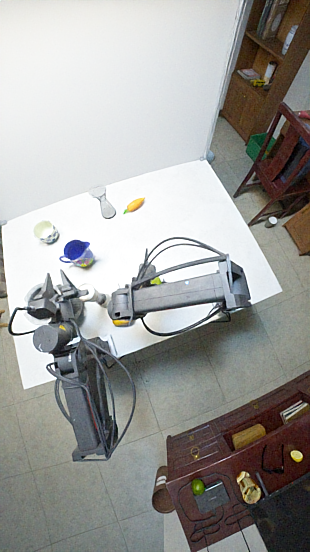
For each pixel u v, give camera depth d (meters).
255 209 1.739
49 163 0.647
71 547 1.021
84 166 0.722
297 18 1.108
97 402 0.454
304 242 1.483
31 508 1.084
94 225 0.805
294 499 0.642
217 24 0.399
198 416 1.273
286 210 1.559
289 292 1.514
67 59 0.382
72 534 1.043
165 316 0.697
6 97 0.404
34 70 0.377
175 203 0.833
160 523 1.067
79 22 0.330
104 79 0.455
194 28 0.395
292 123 0.880
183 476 0.789
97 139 0.632
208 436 1.042
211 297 0.282
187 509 0.742
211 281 0.287
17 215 0.815
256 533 0.685
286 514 0.603
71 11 0.314
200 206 0.828
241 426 1.040
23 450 1.197
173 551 0.727
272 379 1.332
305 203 1.768
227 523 0.719
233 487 0.767
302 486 0.678
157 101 0.569
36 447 1.206
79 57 0.386
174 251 0.768
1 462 1.166
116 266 0.752
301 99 1.343
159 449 1.214
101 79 0.453
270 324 1.445
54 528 1.052
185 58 0.460
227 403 1.294
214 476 0.785
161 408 1.291
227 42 0.442
